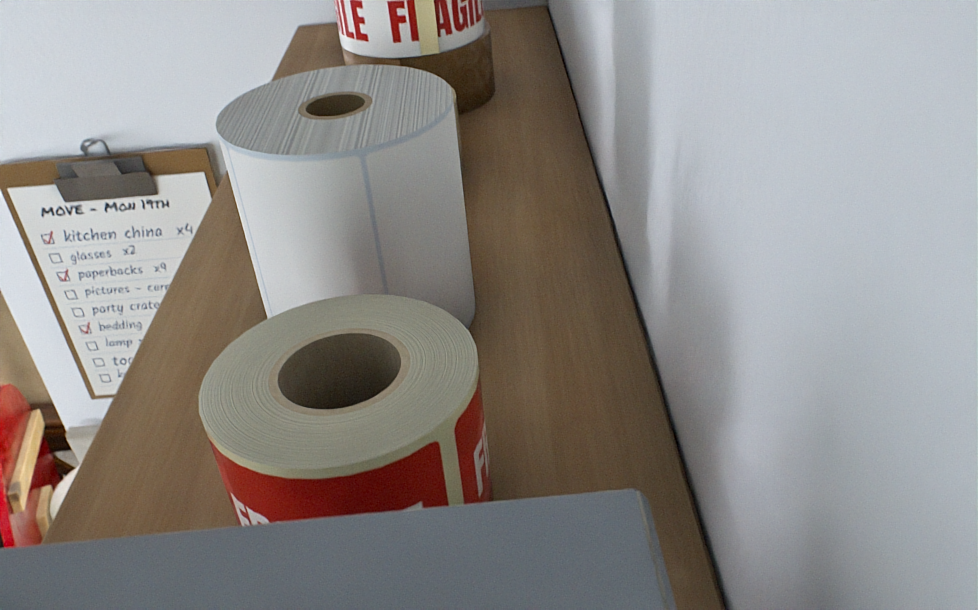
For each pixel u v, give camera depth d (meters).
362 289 0.373
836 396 0.178
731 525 0.279
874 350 0.158
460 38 0.617
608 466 0.342
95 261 1.003
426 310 0.313
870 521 0.166
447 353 0.292
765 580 0.244
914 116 0.135
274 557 0.181
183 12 0.867
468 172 0.565
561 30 0.752
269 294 0.393
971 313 0.124
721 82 0.247
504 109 0.647
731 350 0.260
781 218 0.204
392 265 0.371
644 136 0.380
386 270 0.371
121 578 0.179
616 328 0.416
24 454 1.980
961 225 0.124
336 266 0.366
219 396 0.281
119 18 0.868
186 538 0.187
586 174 0.550
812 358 0.191
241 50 0.891
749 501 0.254
